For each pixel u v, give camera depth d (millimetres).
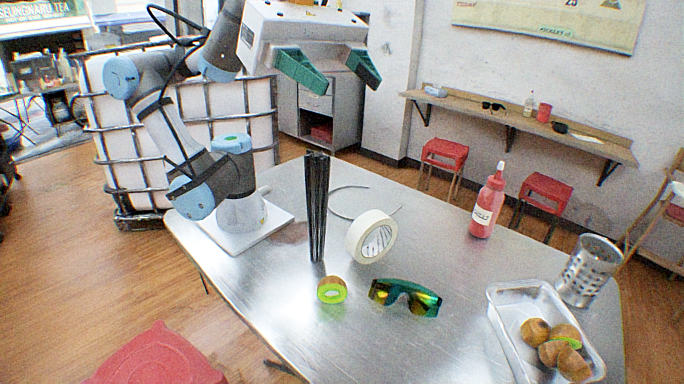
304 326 450
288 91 2830
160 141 442
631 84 1318
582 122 1617
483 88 2047
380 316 474
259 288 516
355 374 378
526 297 481
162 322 696
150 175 1584
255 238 623
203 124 1516
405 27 2148
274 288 519
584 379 283
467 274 562
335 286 473
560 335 357
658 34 1117
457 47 2062
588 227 1784
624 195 1540
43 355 881
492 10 1752
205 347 1086
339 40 278
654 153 1333
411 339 432
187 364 601
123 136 1430
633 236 1552
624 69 1319
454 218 742
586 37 1402
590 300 445
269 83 1582
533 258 599
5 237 1481
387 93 2512
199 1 3616
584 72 1500
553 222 1466
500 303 480
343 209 763
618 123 1448
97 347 981
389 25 2236
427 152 1981
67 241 1546
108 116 1352
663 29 1089
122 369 555
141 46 1205
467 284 537
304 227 688
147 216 1685
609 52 1348
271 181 881
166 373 571
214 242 620
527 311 468
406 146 2727
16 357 837
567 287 470
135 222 1806
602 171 1600
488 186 619
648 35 1157
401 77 2356
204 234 642
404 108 2451
